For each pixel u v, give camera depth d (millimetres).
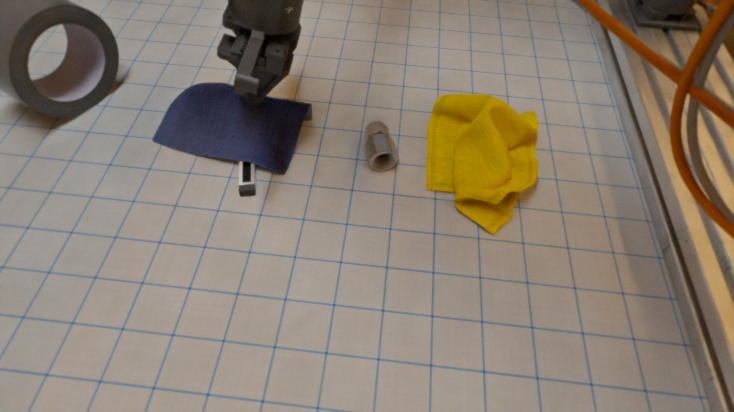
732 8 236
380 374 355
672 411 345
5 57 420
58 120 501
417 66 573
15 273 395
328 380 351
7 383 343
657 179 456
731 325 343
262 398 342
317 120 513
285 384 348
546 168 482
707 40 250
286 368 355
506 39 611
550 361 365
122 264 403
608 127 520
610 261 419
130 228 424
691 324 375
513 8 655
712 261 375
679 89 276
